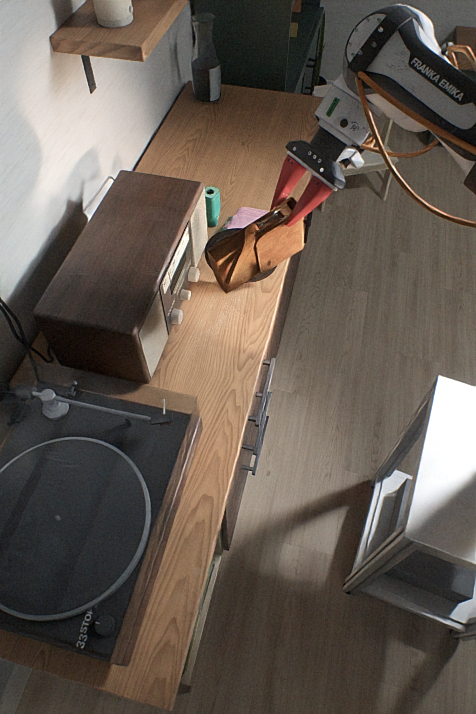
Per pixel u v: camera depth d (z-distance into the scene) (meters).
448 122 0.522
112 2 0.950
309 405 1.970
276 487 1.782
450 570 1.388
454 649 1.493
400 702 1.418
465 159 0.526
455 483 1.046
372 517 1.584
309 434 1.899
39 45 0.948
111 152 1.336
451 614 1.415
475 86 0.505
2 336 1.024
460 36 2.663
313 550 1.659
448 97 0.520
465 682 1.445
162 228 1.039
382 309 2.248
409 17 0.553
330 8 2.841
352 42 0.588
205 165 1.482
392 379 2.038
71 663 0.765
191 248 1.131
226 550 1.660
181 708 1.412
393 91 0.561
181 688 1.200
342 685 1.443
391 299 2.281
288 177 0.803
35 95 0.969
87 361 1.011
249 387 1.046
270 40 1.704
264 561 1.640
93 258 0.990
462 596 1.362
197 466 0.947
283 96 1.704
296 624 1.534
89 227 1.042
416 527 0.994
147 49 0.970
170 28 1.554
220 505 0.905
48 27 0.963
